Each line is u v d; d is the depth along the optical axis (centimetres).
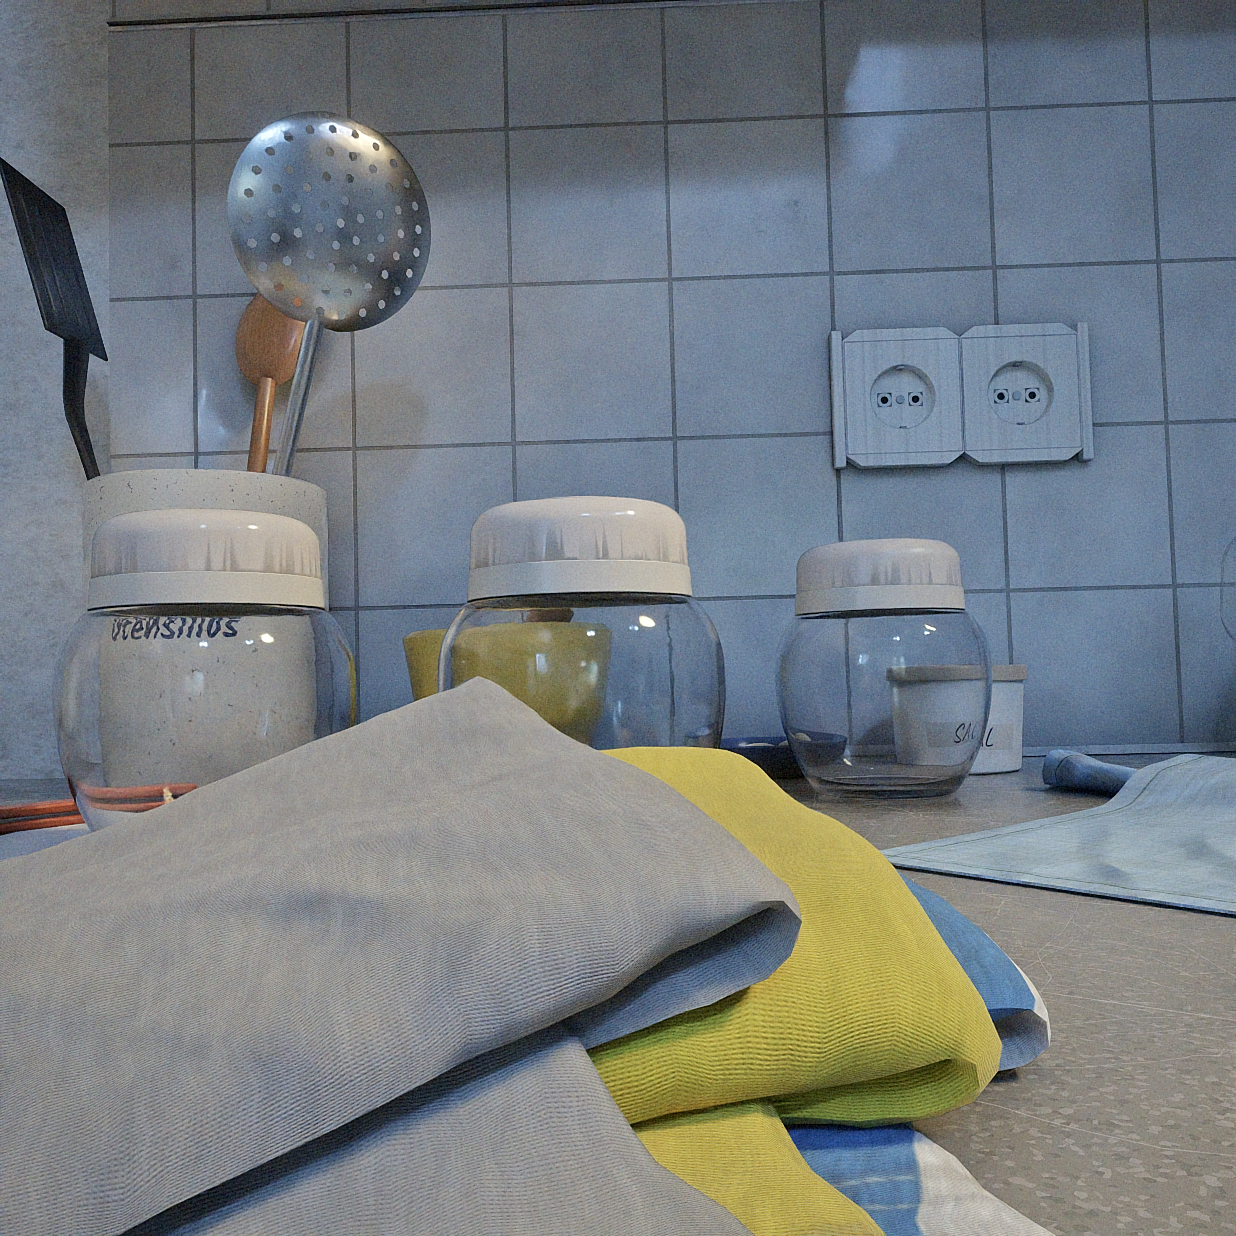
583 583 33.1
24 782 67.3
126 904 14.0
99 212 71.8
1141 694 67.5
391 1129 11.0
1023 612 67.9
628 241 69.7
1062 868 29.7
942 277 69.0
